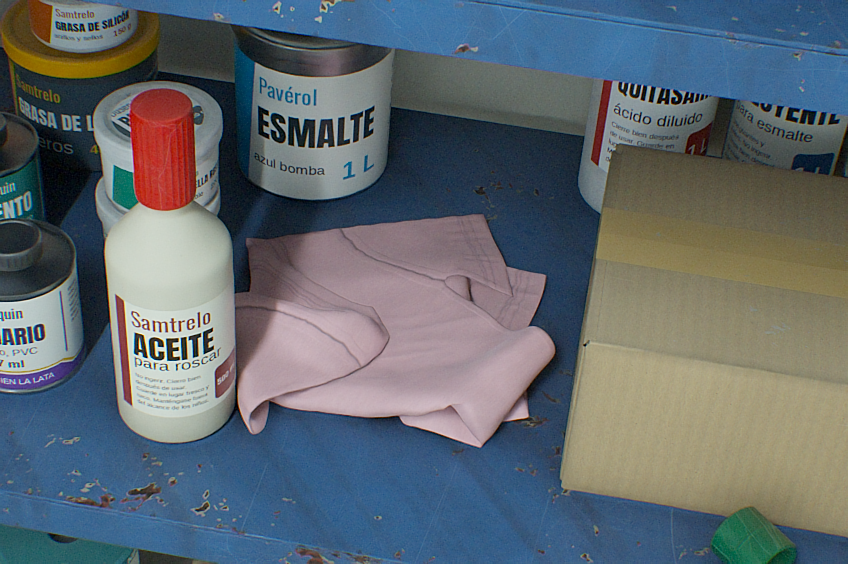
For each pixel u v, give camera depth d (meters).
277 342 0.933
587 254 1.054
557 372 0.964
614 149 1.045
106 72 1.034
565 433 0.924
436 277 1.005
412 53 1.174
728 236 0.891
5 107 1.140
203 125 0.950
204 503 0.865
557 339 0.987
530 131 1.160
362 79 1.021
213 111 0.960
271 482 0.880
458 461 0.902
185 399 0.871
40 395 0.920
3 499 0.867
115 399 0.921
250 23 0.641
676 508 0.885
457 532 0.861
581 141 1.155
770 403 0.821
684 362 0.813
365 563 0.848
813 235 0.898
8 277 0.881
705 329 0.829
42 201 1.003
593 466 0.874
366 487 0.882
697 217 0.903
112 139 0.931
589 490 0.887
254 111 1.042
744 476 0.858
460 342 0.951
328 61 0.997
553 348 0.935
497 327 0.963
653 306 0.841
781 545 0.824
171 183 0.796
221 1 0.637
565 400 0.946
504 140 1.149
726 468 0.857
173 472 0.881
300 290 0.990
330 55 0.994
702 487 0.869
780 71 0.612
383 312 0.989
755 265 0.873
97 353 0.950
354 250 1.037
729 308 0.843
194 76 1.222
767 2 0.625
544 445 0.916
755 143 1.032
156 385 0.863
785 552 0.842
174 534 0.861
